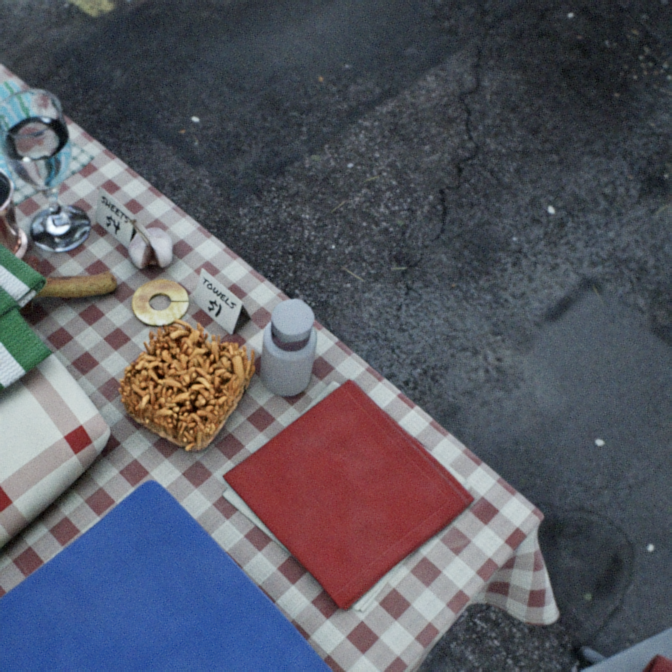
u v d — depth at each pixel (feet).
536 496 5.269
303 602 2.481
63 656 2.236
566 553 5.091
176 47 7.271
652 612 4.916
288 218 6.326
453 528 2.587
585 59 7.242
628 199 6.449
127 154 6.648
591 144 6.731
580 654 4.770
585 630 4.871
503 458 5.392
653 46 7.353
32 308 2.911
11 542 2.568
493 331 5.850
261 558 2.544
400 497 2.608
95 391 2.814
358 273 6.082
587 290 6.022
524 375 5.683
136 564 2.342
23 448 2.464
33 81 7.075
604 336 5.835
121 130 6.777
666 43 7.379
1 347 2.466
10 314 2.492
